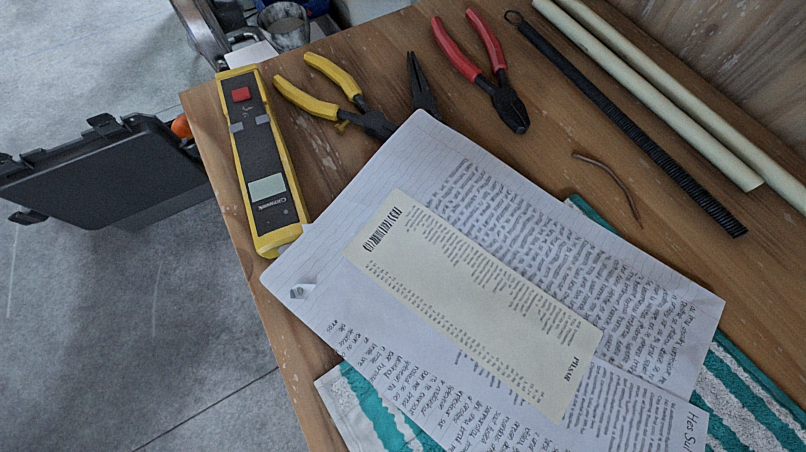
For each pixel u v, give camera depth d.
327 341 0.247
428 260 0.270
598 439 0.220
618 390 0.232
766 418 0.226
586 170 0.312
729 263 0.275
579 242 0.277
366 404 0.230
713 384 0.234
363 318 0.254
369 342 0.246
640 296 0.259
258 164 0.285
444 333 0.247
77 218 0.969
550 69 0.365
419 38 0.386
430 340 0.246
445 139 0.308
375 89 0.354
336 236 0.277
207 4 1.185
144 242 1.194
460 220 0.278
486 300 0.257
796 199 0.288
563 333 0.247
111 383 1.008
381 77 0.361
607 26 0.371
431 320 0.251
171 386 1.004
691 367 0.238
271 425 0.962
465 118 0.338
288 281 0.248
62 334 1.066
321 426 0.229
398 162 0.299
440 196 0.284
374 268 0.271
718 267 0.274
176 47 1.602
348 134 0.330
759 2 0.299
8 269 1.155
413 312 0.254
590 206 0.297
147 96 1.476
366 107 0.330
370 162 0.295
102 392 0.998
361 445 0.220
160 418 0.970
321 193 0.303
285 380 0.241
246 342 1.054
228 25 1.249
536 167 0.314
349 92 0.336
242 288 1.125
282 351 0.248
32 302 1.108
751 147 0.304
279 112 0.342
